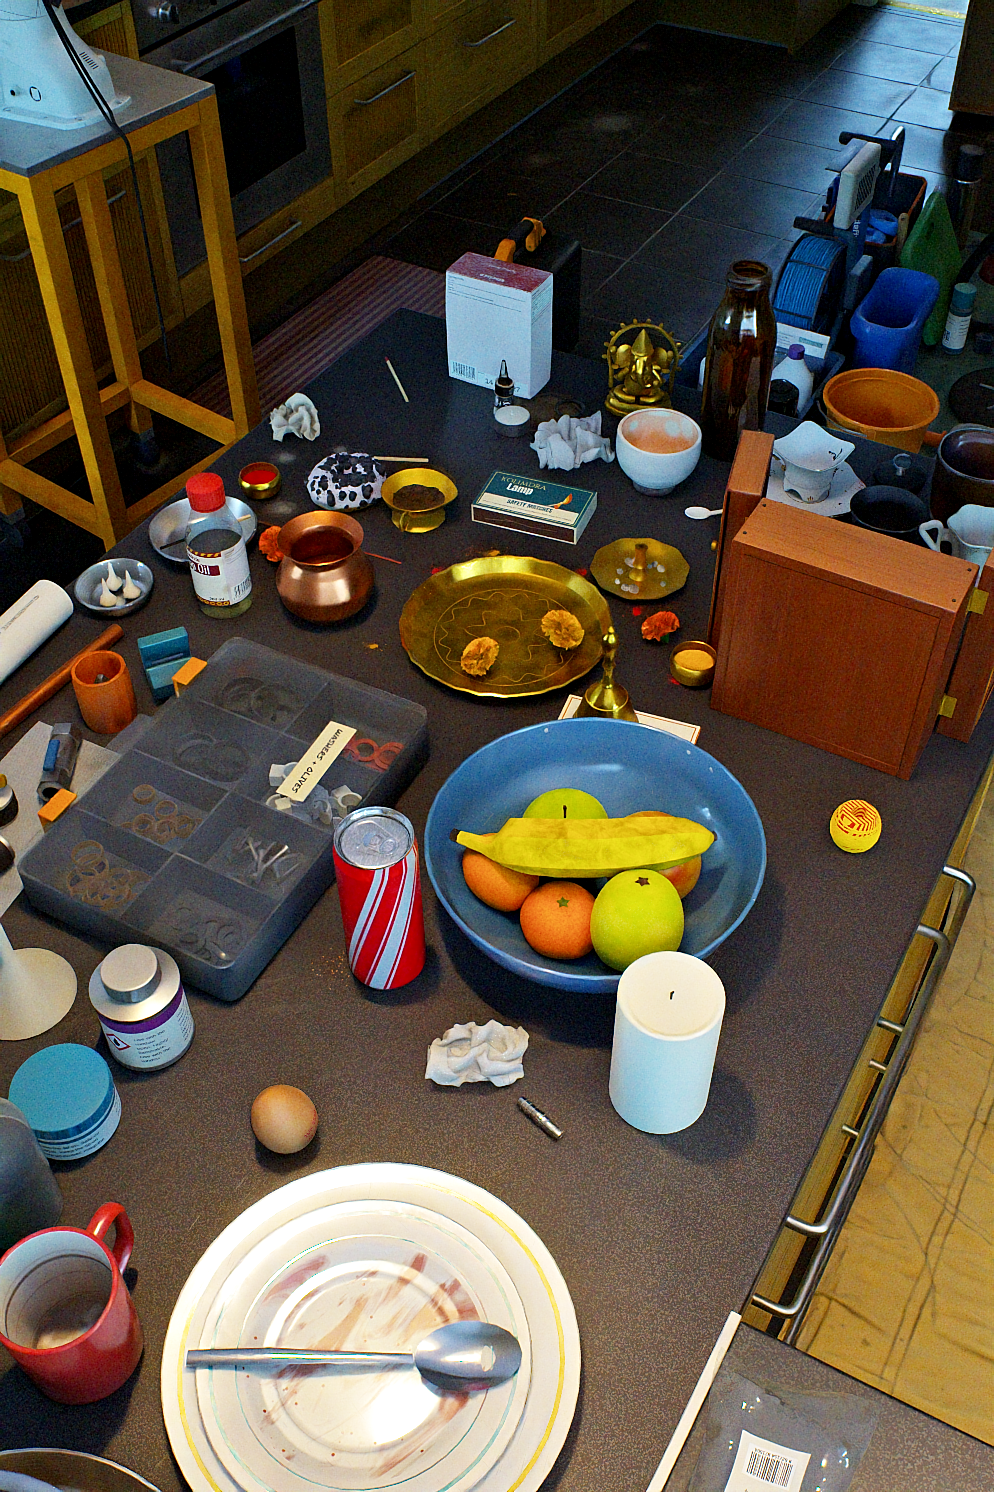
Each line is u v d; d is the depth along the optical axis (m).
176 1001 0.975
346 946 1.033
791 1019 1.027
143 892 1.054
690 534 1.419
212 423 2.816
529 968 0.970
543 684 1.269
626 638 1.312
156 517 1.408
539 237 3.099
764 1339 0.866
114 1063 1.006
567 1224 0.920
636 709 1.248
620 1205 0.929
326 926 1.089
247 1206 0.931
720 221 3.847
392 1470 0.801
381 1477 0.797
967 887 1.227
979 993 2.104
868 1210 1.871
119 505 2.554
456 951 1.072
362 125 3.496
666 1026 0.889
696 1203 0.929
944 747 1.213
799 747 1.214
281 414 1.548
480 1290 0.872
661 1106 0.937
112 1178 0.945
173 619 1.338
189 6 2.815
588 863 1.022
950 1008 2.086
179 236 3.043
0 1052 1.013
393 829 0.969
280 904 1.046
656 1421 0.833
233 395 2.705
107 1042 1.019
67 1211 0.928
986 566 1.092
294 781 1.117
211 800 1.150
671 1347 0.864
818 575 1.096
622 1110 0.965
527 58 4.095
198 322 3.289
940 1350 1.743
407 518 1.400
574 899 1.048
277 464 1.509
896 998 1.542
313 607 1.286
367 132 3.529
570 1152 0.956
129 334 2.853
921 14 4.973
